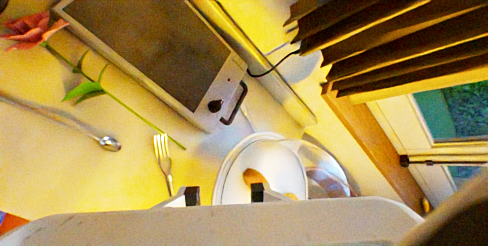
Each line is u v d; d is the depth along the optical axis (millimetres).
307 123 749
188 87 480
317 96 674
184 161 494
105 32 390
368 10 333
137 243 97
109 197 397
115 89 422
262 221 110
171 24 472
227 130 578
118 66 412
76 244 98
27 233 104
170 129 482
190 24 501
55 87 366
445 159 800
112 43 395
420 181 1014
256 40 590
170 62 461
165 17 465
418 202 1002
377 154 768
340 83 436
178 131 493
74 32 374
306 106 731
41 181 343
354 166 927
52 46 370
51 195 348
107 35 391
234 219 113
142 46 428
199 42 511
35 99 349
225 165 428
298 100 688
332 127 769
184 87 474
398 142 857
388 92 447
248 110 633
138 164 433
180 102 465
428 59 338
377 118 796
